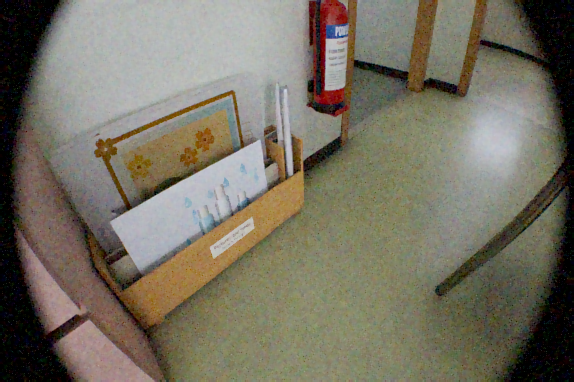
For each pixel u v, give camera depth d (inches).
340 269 32.20
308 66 38.54
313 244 35.40
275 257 34.15
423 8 63.90
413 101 70.48
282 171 33.98
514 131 56.04
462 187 42.23
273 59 33.46
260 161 31.67
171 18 22.94
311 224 38.19
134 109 23.78
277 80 35.32
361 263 32.65
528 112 64.12
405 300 28.43
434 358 23.41
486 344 23.48
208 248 28.67
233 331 27.09
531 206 16.08
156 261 25.94
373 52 89.54
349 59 44.41
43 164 18.02
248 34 29.48
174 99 24.80
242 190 31.21
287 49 34.46
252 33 29.79
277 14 31.15
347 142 55.42
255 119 31.38
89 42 18.88
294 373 23.69
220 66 28.60
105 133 20.17
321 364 24.16
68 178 19.14
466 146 51.85
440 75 75.23
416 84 74.68
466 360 22.72
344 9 31.30
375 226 37.16
